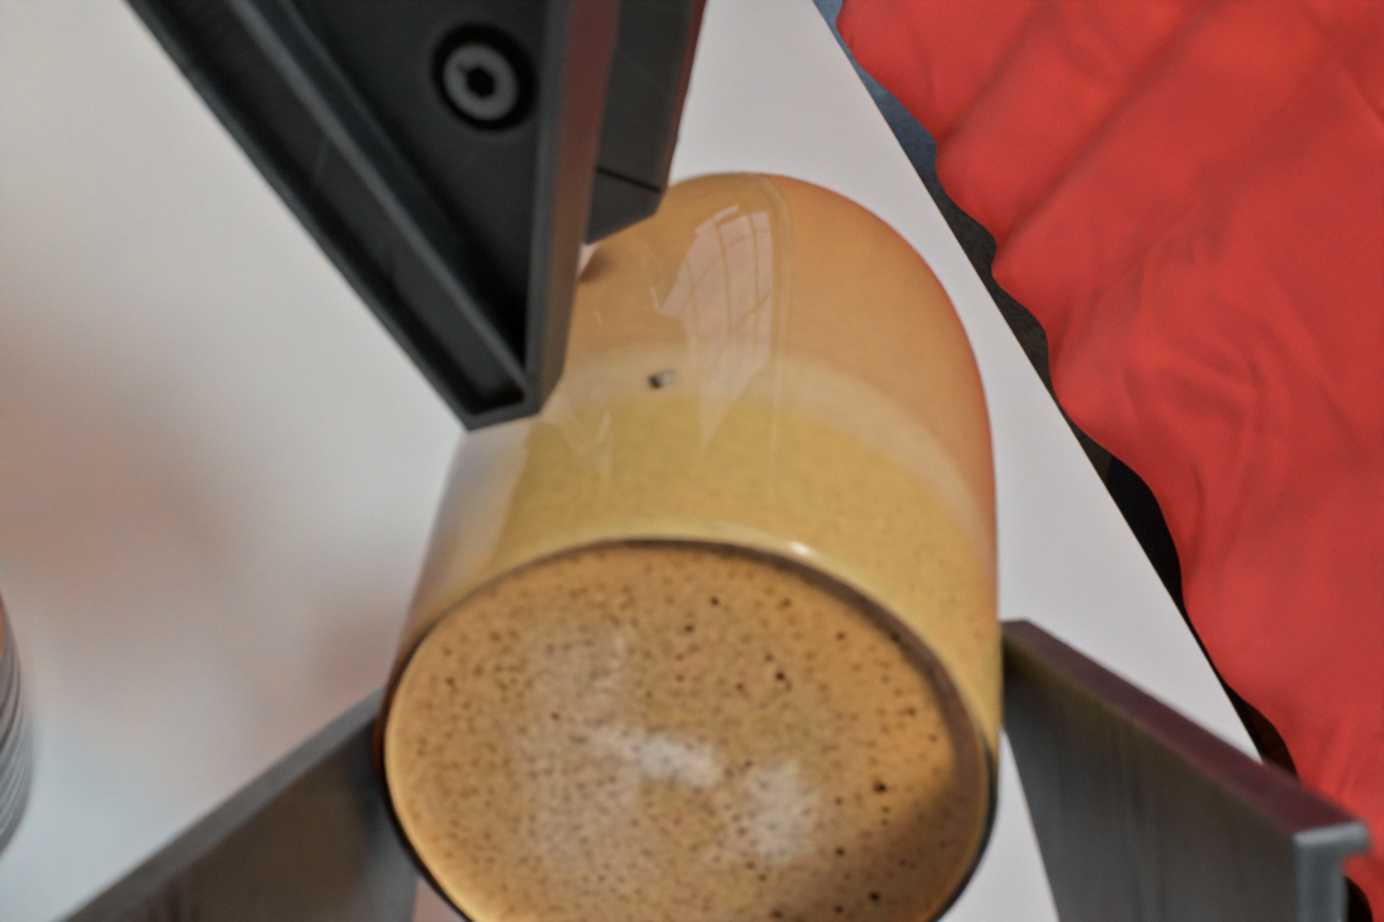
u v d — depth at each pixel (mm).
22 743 252
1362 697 470
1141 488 734
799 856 111
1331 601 465
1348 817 60
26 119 415
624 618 101
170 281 400
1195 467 551
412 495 390
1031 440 557
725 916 115
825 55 704
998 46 650
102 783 296
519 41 83
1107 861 93
